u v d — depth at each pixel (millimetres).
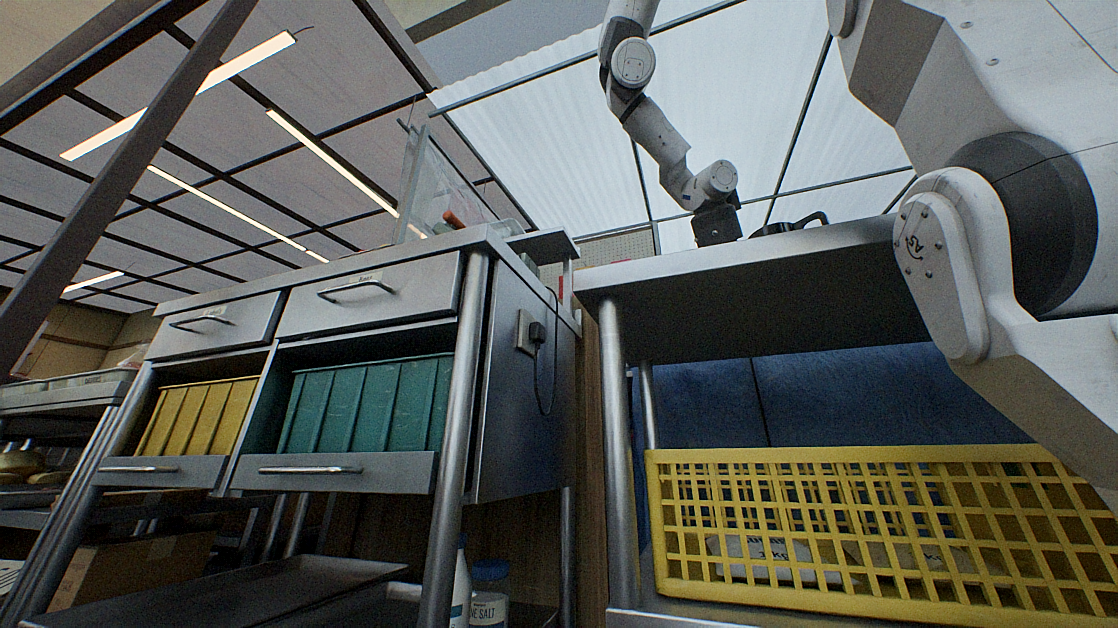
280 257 4201
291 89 2237
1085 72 232
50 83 1992
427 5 1999
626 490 432
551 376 797
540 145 2363
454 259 601
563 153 2453
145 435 775
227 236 3682
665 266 495
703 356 868
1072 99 227
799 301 571
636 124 645
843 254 442
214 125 2471
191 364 802
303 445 620
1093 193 201
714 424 939
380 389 606
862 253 440
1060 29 247
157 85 2192
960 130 286
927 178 273
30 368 4831
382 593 817
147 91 2227
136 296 5158
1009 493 355
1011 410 254
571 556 806
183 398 784
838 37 379
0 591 817
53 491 873
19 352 706
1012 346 223
